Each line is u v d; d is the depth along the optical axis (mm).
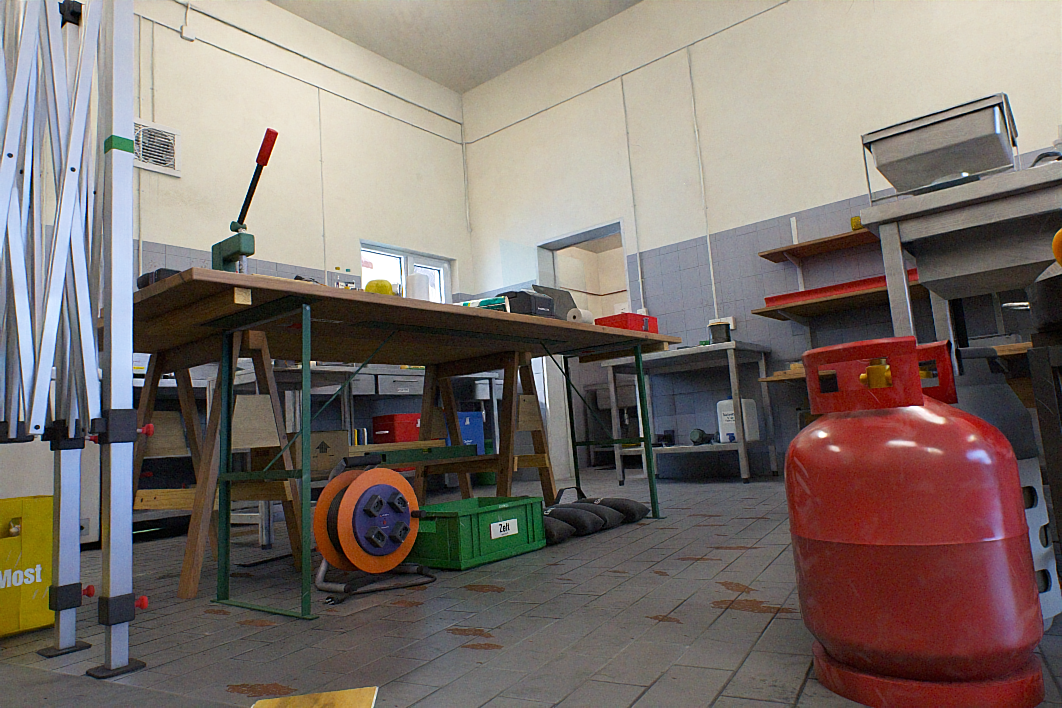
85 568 2620
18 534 1738
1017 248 1610
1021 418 1126
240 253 1747
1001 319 3843
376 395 4755
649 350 3064
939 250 1711
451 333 2341
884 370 990
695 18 5169
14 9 1436
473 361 3314
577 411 7502
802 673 1001
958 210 1547
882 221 1615
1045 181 1418
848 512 888
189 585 1887
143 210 4233
